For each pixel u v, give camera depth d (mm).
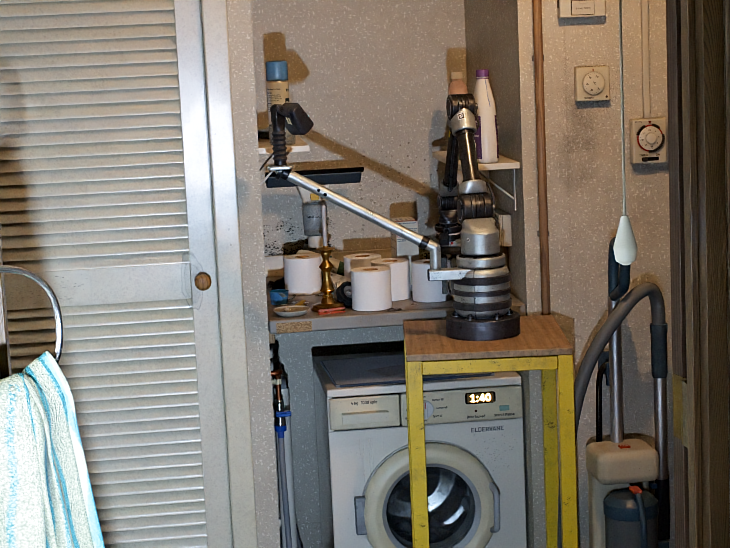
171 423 4110
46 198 4000
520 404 4261
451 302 4243
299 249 4837
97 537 2191
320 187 3813
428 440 4256
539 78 4059
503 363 3696
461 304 3838
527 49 4076
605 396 4229
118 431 4089
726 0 2271
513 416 4264
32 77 3942
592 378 4218
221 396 4103
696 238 2358
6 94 3939
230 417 4095
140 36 3956
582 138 4124
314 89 4777
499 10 4284
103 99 3969
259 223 4060
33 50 3935
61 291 4019
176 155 4016
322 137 4800
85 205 3999
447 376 4261
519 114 4115
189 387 4100
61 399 2140
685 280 2394
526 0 4058
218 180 4007
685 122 2348
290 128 3833
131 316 4059
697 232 2357
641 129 4100
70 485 2164
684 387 2468
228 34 3963
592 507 4107
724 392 2362
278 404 4375
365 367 4419
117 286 4033
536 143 4113
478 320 3822
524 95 4092
